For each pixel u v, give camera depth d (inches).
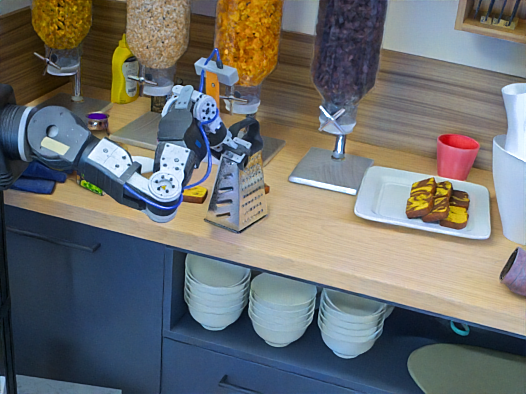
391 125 92.35
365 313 76.99
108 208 74.36
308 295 77.72
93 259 77.36
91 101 94.57
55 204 74.81
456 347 81.12
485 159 90.96
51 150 59.05
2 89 60.19
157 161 60.14
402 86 89.98
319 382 76.17
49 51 84.93
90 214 74.18
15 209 77.41
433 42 87.60
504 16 80.08
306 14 90.18
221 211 73.00
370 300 77.74
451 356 79.73
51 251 78.40
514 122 72.16
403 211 79.69
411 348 80.45
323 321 76.44
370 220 77.92
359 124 93.39
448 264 72.41
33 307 82.29
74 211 74.54
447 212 77.34
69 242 75.56
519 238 76.96
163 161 60.11
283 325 75.15
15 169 61.68
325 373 75.65
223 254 71.99
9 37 87.37
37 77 94.56
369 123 92.99
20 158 60.43
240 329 80.03
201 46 94.56
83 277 78.68
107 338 81.23
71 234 76.80
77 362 83.88
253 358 77.11
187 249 72.88
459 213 79.10
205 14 93.48
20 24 88.61
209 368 79.17
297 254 70.96
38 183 76.27
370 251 72.82
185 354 79.26
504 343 82.93
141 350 80.64
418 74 88.86
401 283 68.78
